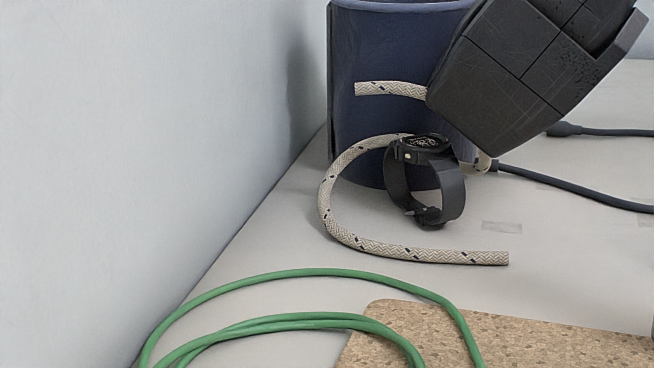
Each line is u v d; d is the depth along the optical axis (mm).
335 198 610
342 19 600
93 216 367
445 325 433
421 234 549
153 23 411
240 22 539
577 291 475
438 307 451
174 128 447
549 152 701
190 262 484
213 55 496
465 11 583
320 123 783
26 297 320
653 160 679
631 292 473
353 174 633
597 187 625
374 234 550
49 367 340
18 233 311
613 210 584
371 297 470
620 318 446
